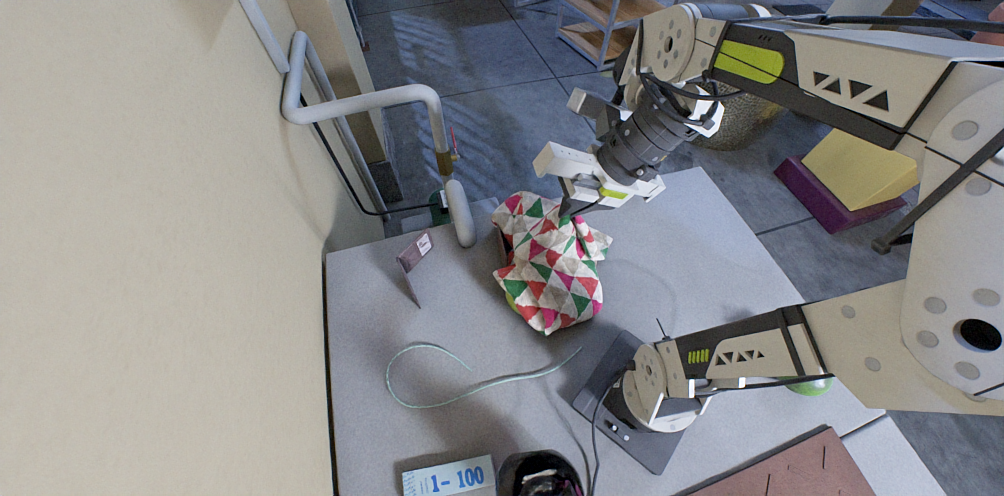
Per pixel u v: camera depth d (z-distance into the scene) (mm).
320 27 751
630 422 391
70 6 200
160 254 240
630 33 1959
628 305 519
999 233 88
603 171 345
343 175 815
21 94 163
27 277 151
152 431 198
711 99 247
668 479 396
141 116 247
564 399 449
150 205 240
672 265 555
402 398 451
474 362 476
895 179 1027
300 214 532
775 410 434
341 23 830
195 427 232
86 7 212
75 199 184
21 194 156
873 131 119
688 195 635
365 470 405
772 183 1399
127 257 212
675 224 599
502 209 525
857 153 1117
